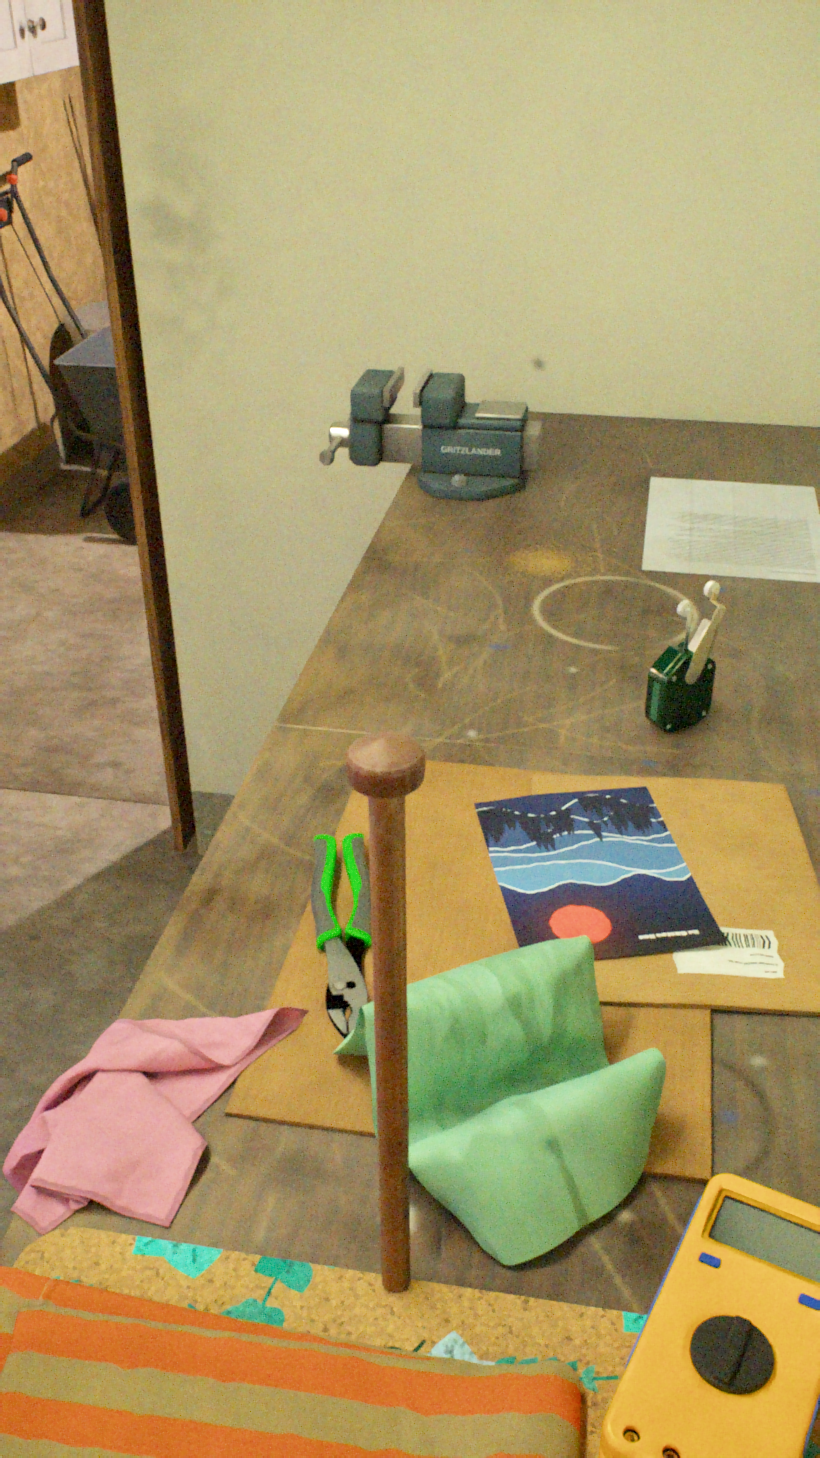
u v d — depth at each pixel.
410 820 1.094
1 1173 1.928
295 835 1.084
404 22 1.766
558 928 0.970
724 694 1.275
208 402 2.096
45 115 4.052
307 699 1.272
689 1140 0.807
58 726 2.993
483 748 1.195
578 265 1.886
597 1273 0.733
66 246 4.277
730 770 1.162
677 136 1.777
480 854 1.054
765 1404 0.623
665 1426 0.614
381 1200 0.684
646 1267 0.736
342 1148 0.809
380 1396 0.655
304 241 1.939
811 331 1.874
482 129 1.817
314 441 2.097
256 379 2.062
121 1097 0.826
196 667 2.358
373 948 0.597
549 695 1.276
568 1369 0.662
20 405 4.070
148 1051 0.852
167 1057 0.851
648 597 1.457
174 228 1.964
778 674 1.308
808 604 1.440
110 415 3.735
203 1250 0.742
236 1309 0.711
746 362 1.913
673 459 1.824
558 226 1.864
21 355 4.046
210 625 2.307
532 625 1.401
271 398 2.073
